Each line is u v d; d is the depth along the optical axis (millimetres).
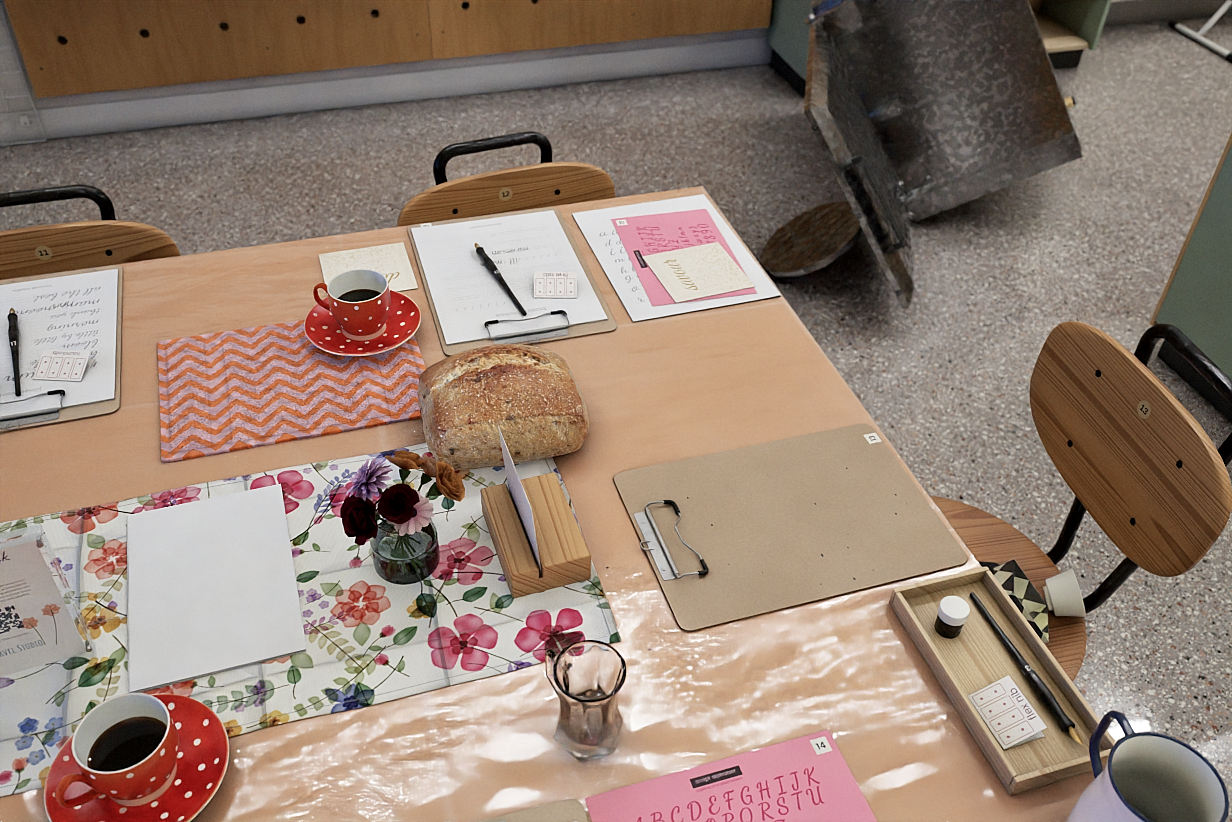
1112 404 1461
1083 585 2194
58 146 3449
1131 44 4322
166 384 1407
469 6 3567
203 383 1411
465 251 1661
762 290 1609
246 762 1010
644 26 3793
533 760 1019
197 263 1627
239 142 3502
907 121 3035
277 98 3621
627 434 1366
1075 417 1527
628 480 1300
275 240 3072
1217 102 3937
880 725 1058
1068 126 2971
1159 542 1377
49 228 1647
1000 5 2797
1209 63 4201
